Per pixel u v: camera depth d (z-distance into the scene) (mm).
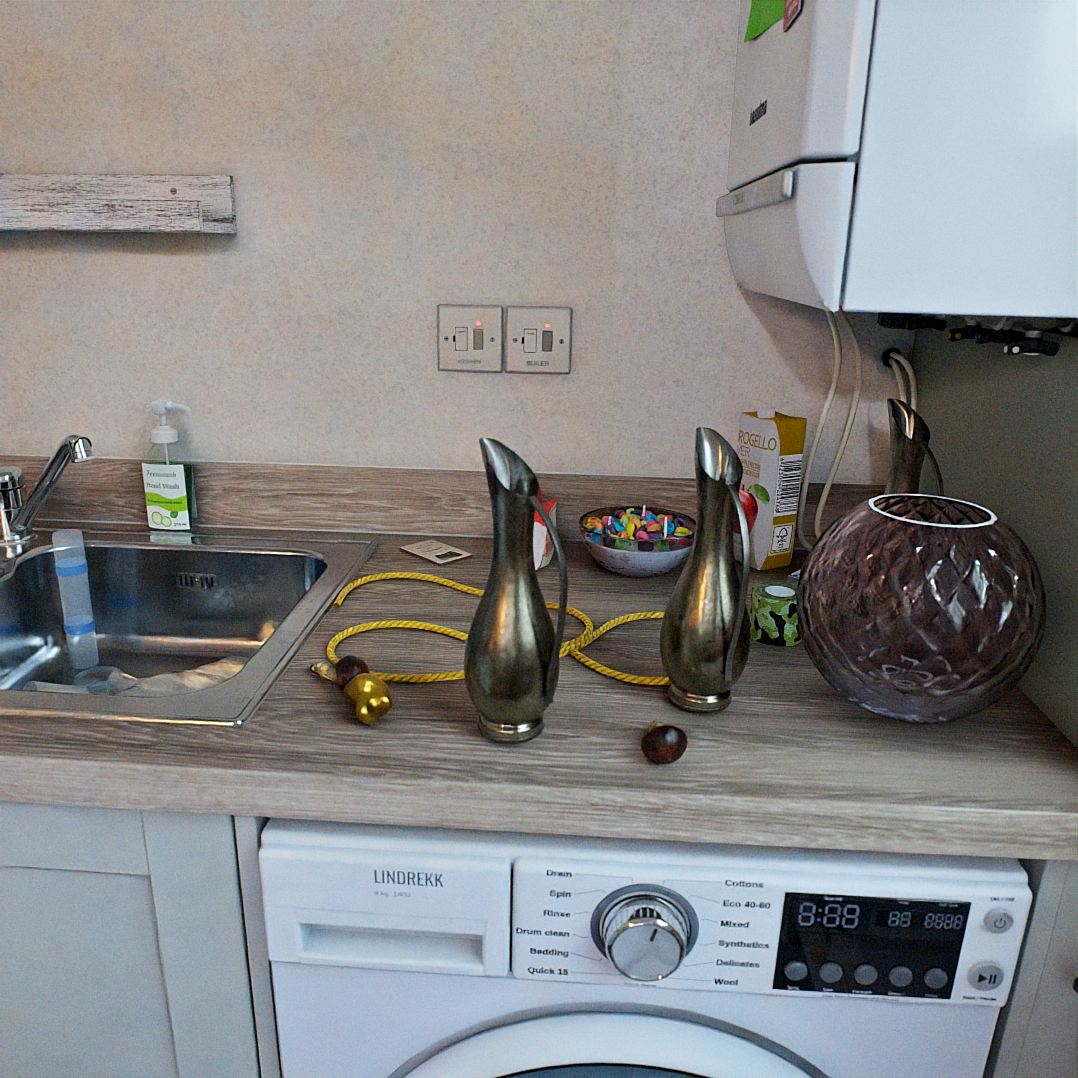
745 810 659
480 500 1224
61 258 1178
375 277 1160
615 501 1212
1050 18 611
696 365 1169
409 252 1148
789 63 719
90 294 1190
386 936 749
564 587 664
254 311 1184
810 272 684
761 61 845
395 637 915
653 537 1076
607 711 777
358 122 1104
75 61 1102
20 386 1236
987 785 677
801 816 658
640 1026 713
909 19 617
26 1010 802
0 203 1049
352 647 890
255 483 1237
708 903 686
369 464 1239
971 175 645
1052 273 661
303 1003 754
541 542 1107
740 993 721
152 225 1046
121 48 1094
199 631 1201
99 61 1100
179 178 1126
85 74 1106
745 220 911
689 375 1173
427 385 1200
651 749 684
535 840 707
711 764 699
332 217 1141
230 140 1120
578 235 1129
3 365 1228
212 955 759
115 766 683
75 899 759
